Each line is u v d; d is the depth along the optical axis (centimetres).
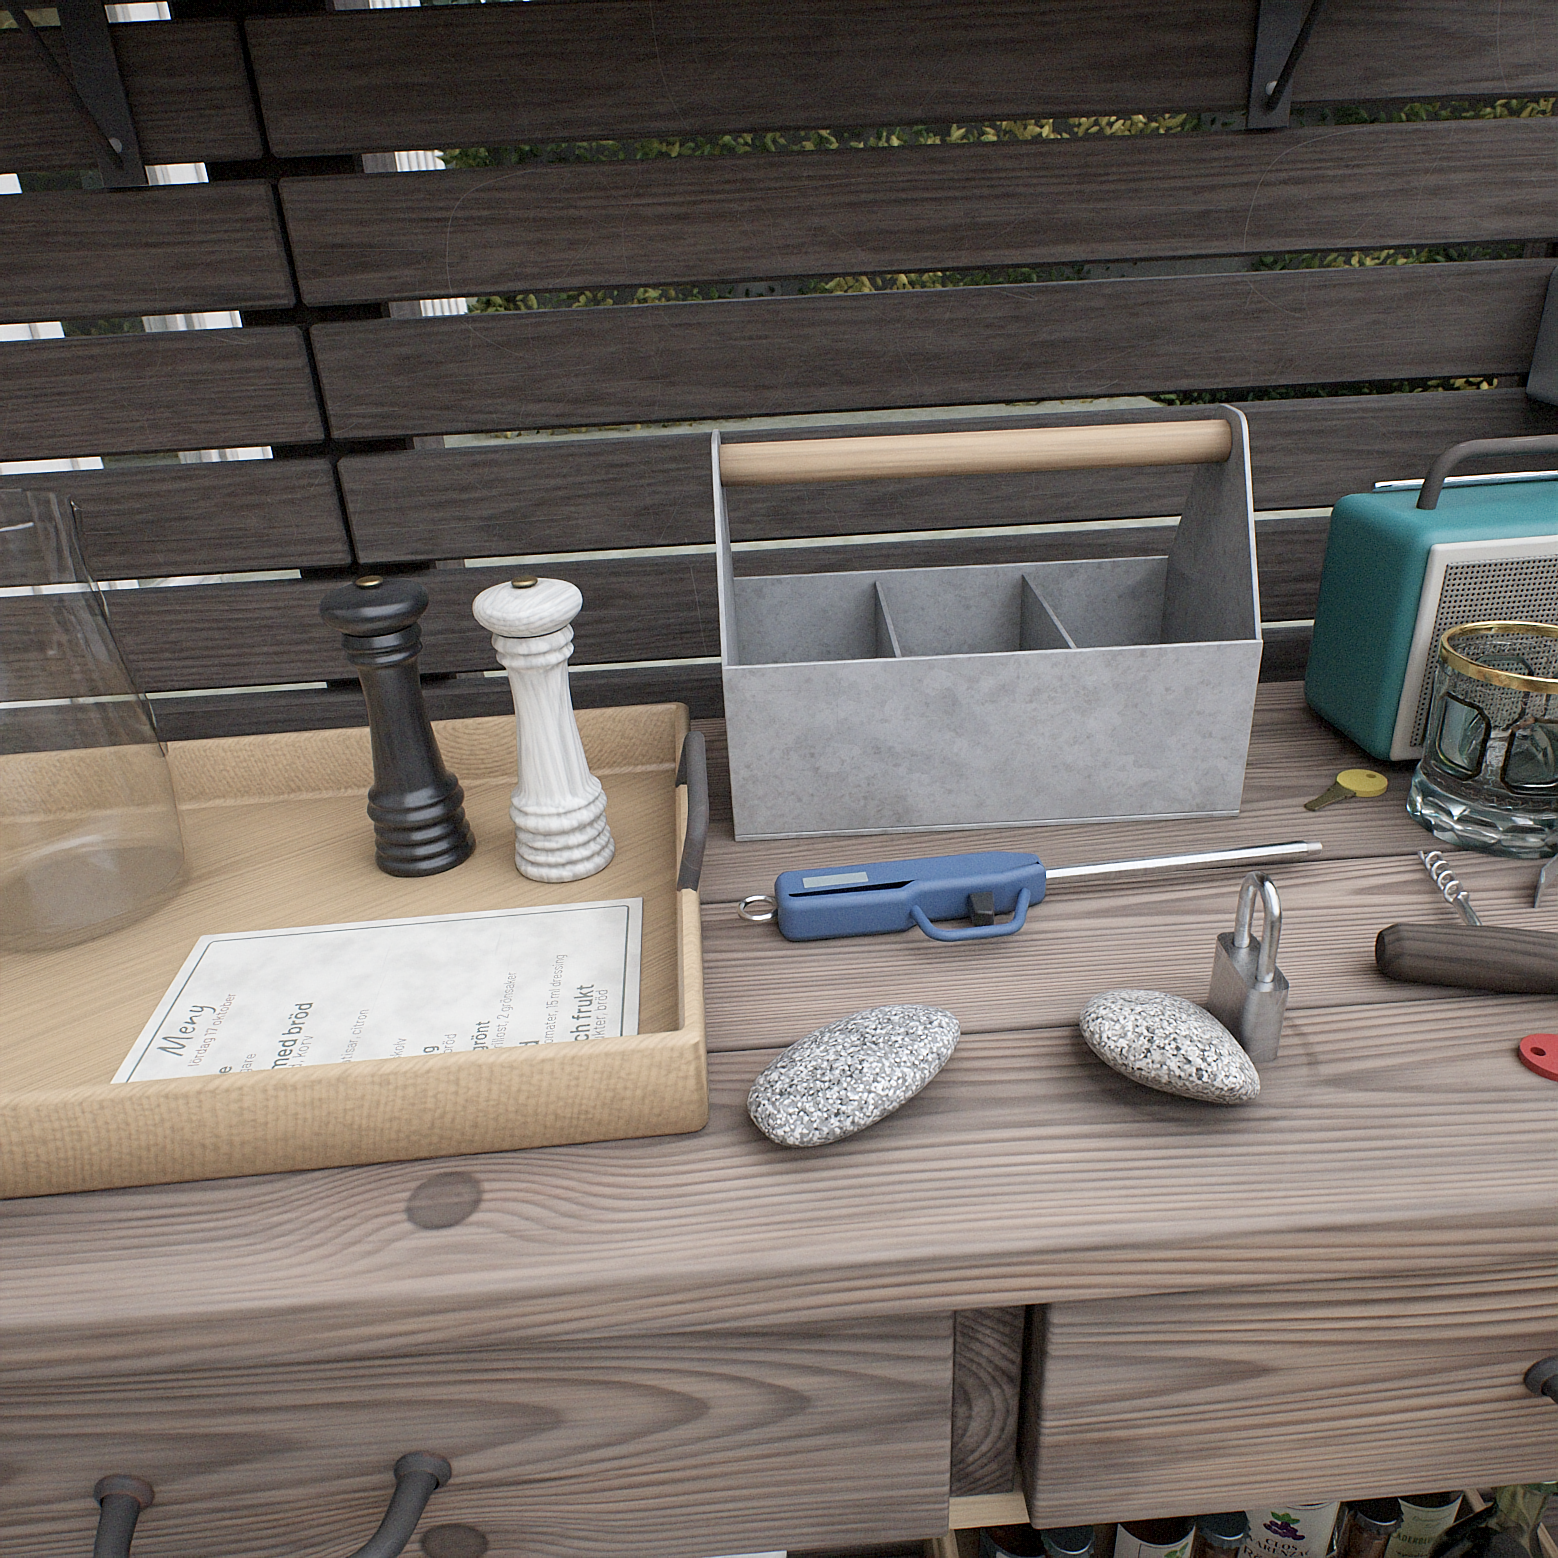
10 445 71.4
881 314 71.0
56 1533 44.5
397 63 63.8
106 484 72.8
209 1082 41.2
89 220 66.3
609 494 74.8
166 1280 39.2
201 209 66.4
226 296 68.5
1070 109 66.6
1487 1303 43.2
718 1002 51.3
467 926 56.0
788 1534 47.0
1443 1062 45.7
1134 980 51.3
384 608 54.5
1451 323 73.1
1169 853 60.5
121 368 69.8
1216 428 61.0
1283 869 58.7
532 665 54.9
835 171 67.4
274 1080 41.3
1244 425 59.6
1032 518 77.0
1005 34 64.8
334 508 74.3
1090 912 56.1
